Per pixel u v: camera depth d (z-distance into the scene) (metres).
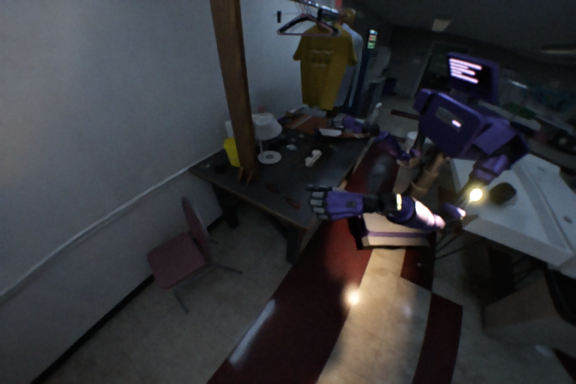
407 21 3.915
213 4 0.600
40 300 0.776
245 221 2.074
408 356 1.115
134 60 0.812
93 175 0.882
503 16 1.399
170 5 0.798
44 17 0.438
